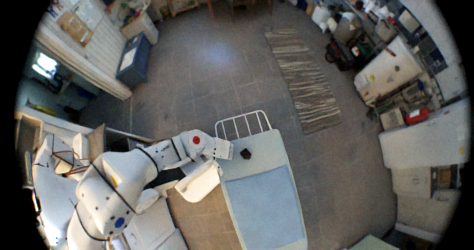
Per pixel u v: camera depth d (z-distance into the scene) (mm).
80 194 106
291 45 1898
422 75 610
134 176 189
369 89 1395
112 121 1708
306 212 1327
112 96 1841
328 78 1743
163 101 1732
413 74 627
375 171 1366
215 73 1799
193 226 1324
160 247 803
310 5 1918
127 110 1738
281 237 548
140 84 1842
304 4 2058
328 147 1506
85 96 1688
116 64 1397
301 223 561
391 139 1174
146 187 483
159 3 1850
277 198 607
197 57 1894
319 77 1739
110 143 1084
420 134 649
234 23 2083
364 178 1362
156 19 2229
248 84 1737
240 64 1822
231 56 1866
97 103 1844
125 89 1629
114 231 120
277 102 1665
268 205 600
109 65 1235
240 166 656
